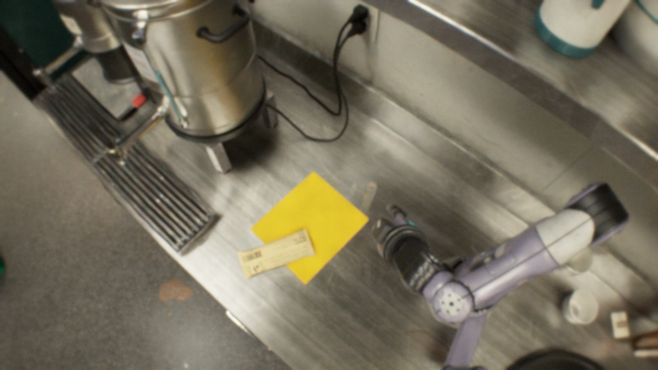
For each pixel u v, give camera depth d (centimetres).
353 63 92.2
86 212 181.8
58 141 200.4
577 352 73.0
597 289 79.0
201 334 158.3
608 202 37.4
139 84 73.1
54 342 153.5
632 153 26.5
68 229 177.6
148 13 49.3
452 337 75.3
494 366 72.5
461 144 83.6
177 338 157.2
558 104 28.7
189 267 81.2
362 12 73.2
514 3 31.8
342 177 90.9
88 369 149.4
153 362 152.4
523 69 28.8
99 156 90.7
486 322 76.5
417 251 48.9
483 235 84.9
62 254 171.9
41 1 89.2
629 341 73.4
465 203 88.3
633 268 71.0
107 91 98.6
